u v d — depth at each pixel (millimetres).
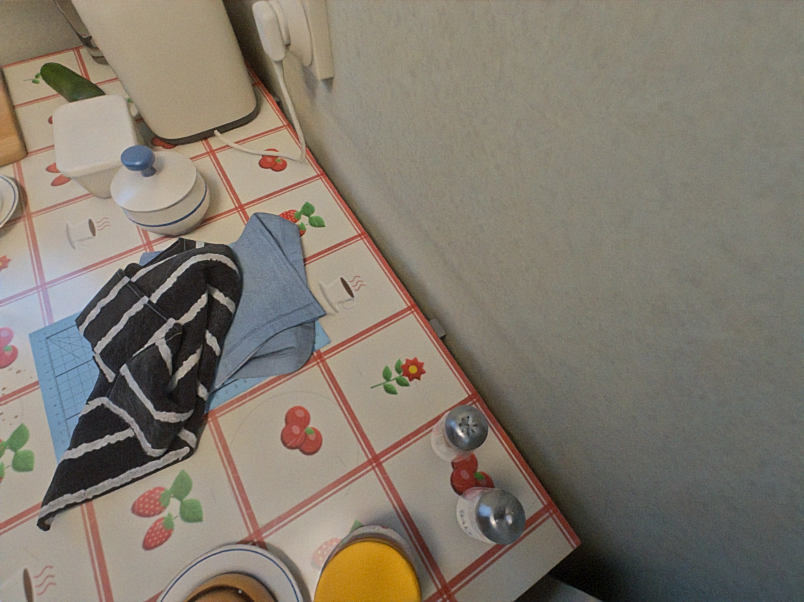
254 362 391
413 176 338
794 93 105
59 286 429
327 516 334
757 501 177
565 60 160
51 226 468
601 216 181
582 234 197
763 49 106
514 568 321
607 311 206
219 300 401
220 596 276
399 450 362
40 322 408
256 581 296
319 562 318
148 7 406
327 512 335
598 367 235
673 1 119
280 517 332
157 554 316
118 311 369
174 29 430
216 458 352
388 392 388
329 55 369
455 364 404
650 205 157
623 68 141
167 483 341
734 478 183
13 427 358
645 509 260
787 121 109
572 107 168
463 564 321
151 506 332
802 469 151
